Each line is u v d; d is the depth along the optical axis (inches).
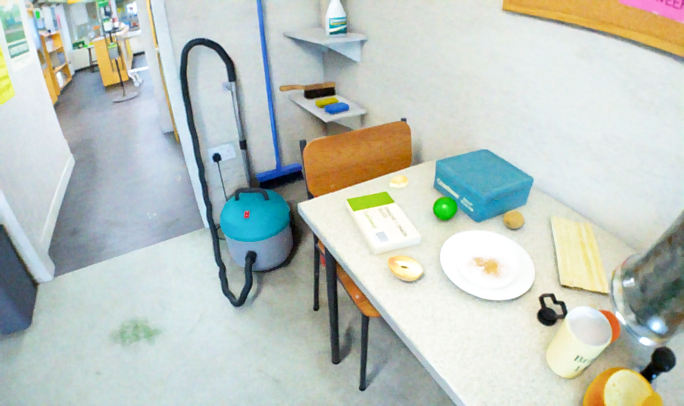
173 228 80.74
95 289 64.04
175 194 93.69
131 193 95.65
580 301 22.39
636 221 25.81
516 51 32.97
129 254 73.19
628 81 23.08
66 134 148.08
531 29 30.29
